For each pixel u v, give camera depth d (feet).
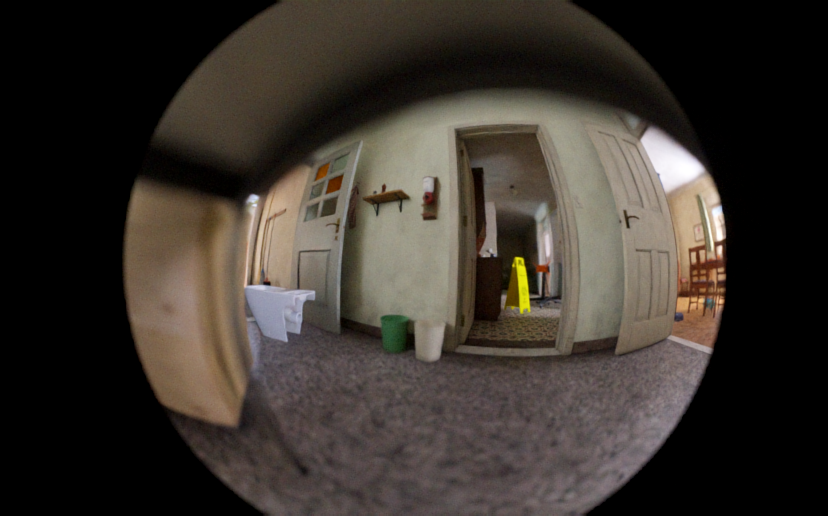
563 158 3.240
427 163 4.715
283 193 7.582
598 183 2.812
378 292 4.863
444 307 4.144
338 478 0.491
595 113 0.182
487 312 6.985
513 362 3.071
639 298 1.784
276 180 0.368
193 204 0.409
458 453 0.992
